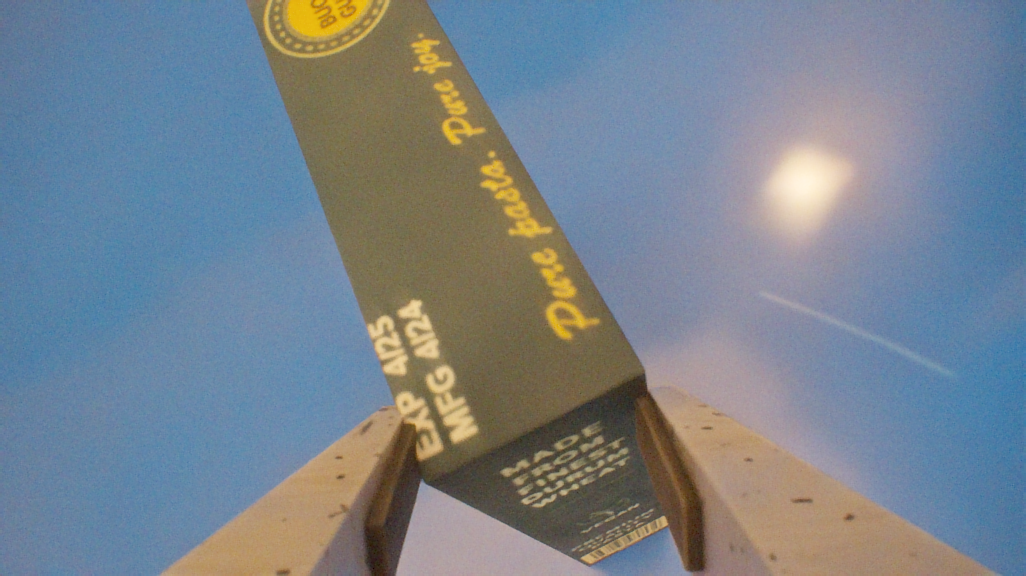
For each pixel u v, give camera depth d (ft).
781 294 0.944
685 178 1.059
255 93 1.386
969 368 0.847
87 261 1.301
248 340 1.132
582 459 0.391
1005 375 0.834
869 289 0.918
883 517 0.189
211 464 1.050
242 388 1.095
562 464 0.382
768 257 0.972
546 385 0.316
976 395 0.832
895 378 0.863
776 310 0.937
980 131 0.973
